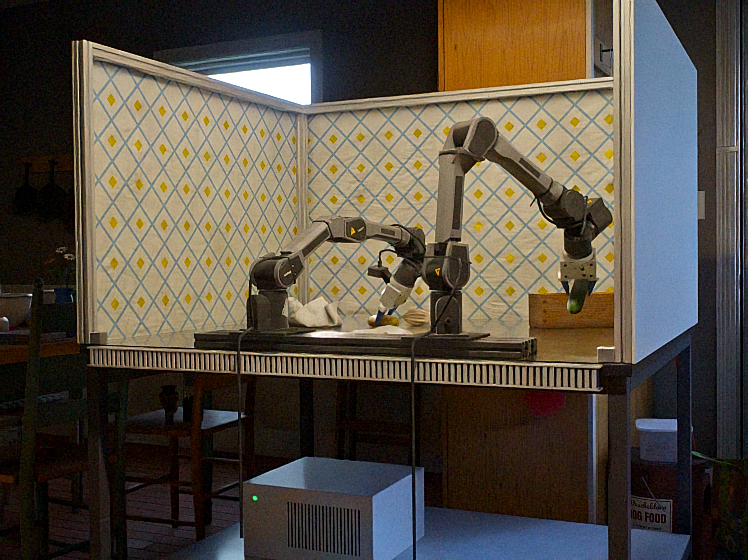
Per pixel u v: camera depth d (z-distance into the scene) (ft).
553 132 8.980
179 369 6.552
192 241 8.365
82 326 7.044
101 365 6.845
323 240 6.945
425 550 8.054
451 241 5.985
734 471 10.100
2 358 8.420
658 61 6.183
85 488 13.453
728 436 12.343
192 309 8.366
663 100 6.404
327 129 10.004
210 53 15.866
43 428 17.803
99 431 7.051
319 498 7.662
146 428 10.061
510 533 8.520
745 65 12.529
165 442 16.499
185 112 8.270
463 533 8.536
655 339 6.061
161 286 7.962
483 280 9.317
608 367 5.401
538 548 8.074
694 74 8.218
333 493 7.606
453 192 5.975
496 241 9.249
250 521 7.949
